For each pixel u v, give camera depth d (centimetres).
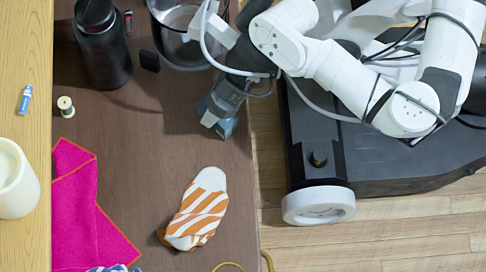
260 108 264.7
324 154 232.4
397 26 275.7
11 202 109.7
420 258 247.8
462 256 248.0
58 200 161.7
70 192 162.9
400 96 137.3
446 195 254.9
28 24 126.3
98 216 161.5
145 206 162.4
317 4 205.1
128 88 171.4
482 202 254.1
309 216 247.7
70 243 158.9
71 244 158.9
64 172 163.9
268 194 254.6
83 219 160.1
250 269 158.2
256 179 256.3
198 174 164.3
